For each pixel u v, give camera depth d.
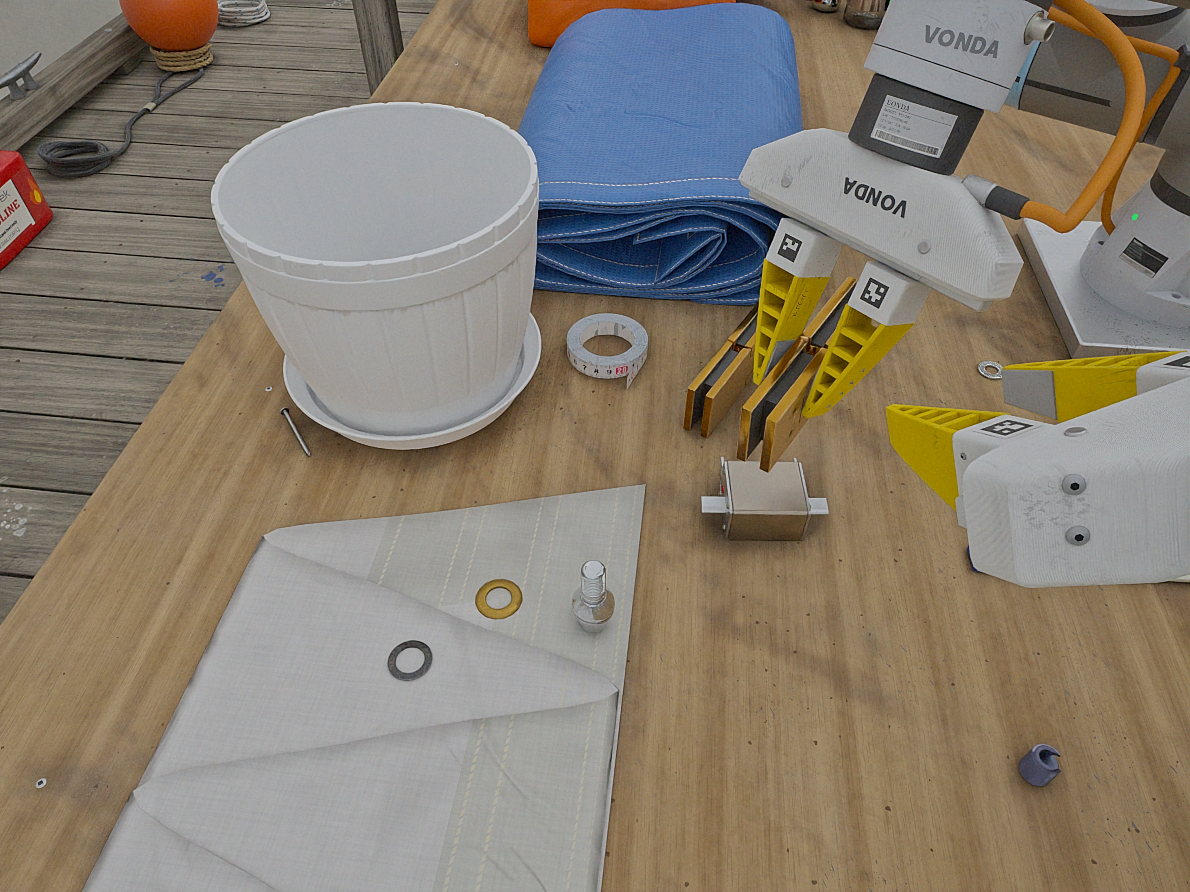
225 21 3.129
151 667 0.472
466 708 0.452
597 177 0.675
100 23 3.209
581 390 0.629
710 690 0.462
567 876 0.394
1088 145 0.894
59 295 1.992
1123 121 0.341
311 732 0.442
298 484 0.565
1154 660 0.476
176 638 0.484
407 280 0.463
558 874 0.394
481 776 0.425
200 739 0.441
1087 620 0.493
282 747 0.437
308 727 0.444
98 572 0.516
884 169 0.373
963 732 0.446
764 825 0.413
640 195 0.651
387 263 0.452
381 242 0.649
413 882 0.391
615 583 0.509
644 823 0.414
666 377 0.639
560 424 0.605
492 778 0.425
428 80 1.003
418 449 0.587
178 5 2.668
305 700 0.455
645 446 0.590
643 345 0.645
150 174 2.385
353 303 0.470
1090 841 0.408
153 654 0.477
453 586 0.507
